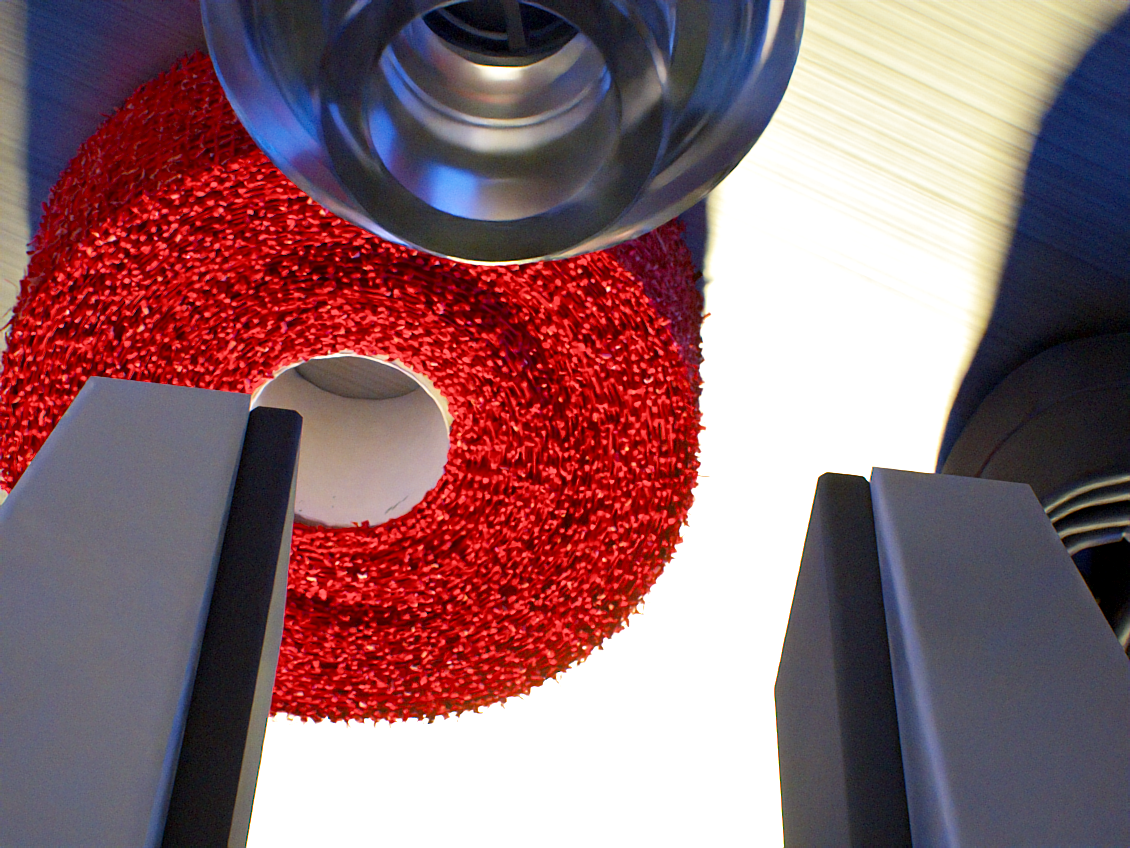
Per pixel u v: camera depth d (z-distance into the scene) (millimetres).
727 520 499
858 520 111
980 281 473
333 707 471
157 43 454
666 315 434
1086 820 92
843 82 455
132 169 431
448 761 527
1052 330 478
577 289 431
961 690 99
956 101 456
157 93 451
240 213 426
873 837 96
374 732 524
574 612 461
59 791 86
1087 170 462
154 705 91
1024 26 449
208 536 102
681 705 520
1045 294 474
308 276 431
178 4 450
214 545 101
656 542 454
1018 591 106
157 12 451
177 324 435
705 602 508
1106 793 94
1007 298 475
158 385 112
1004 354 480
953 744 95
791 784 111
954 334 478
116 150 442
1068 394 464
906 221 468
